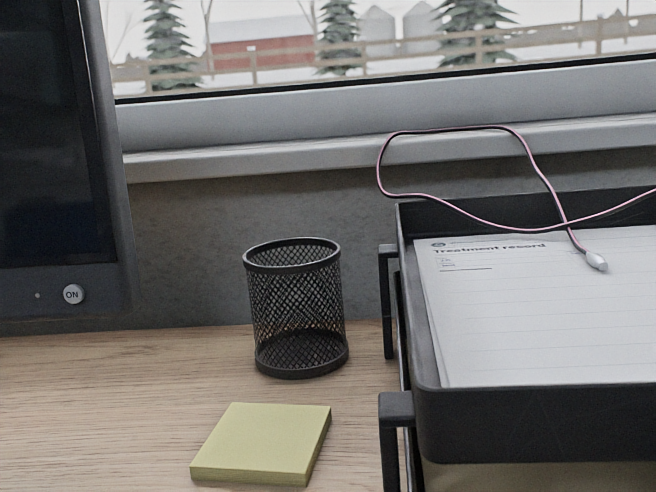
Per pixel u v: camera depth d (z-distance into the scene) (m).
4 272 0.415
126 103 0.756
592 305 0.374
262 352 0.524
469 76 0.705
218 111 0.721
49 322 0.765
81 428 0.473
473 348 0.334
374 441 0.425
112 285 0.411
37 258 0.409
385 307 0.520
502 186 0.676
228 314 0.744
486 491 0.355
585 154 0.660
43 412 0.501
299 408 0.453
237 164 0.655
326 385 0.502
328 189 0.692
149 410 0.489
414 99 0.700
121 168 0.414
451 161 0.673
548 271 0.433
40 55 0.382
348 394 0.486
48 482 0.414
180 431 0.457
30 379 0.558
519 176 0.672
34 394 0.531
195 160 0.657
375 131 0.714
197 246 0.723
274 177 0.692
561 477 0.361
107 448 0.444
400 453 0.410
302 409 0.452
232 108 0.719
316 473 0.397
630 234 0.498
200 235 0.718
